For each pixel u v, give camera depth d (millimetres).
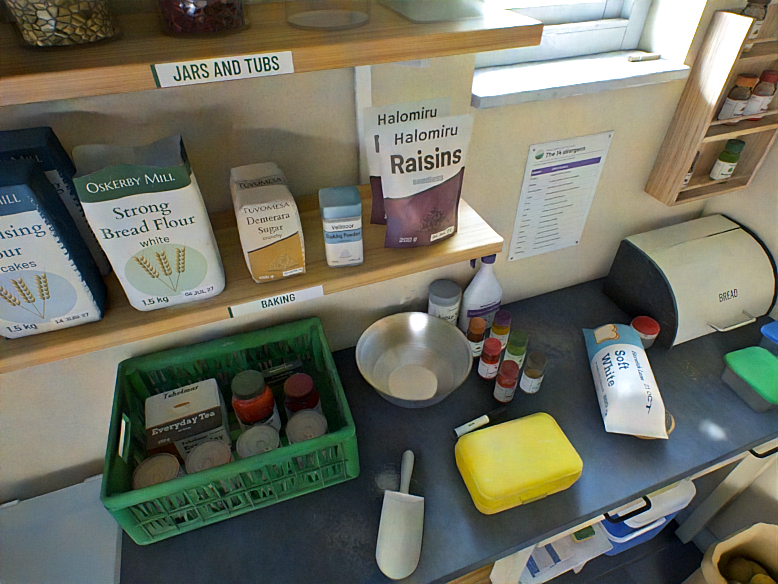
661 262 1125
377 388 926
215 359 1029
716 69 947
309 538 815
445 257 707
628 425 915
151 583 764
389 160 621
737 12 942
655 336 1119
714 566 1193
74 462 1071
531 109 917
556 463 838
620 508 1003
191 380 986
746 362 1018
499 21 540
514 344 1038
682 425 980
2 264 509
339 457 835
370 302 1090
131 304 604
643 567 1593
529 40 539
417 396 1040
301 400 908
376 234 745
